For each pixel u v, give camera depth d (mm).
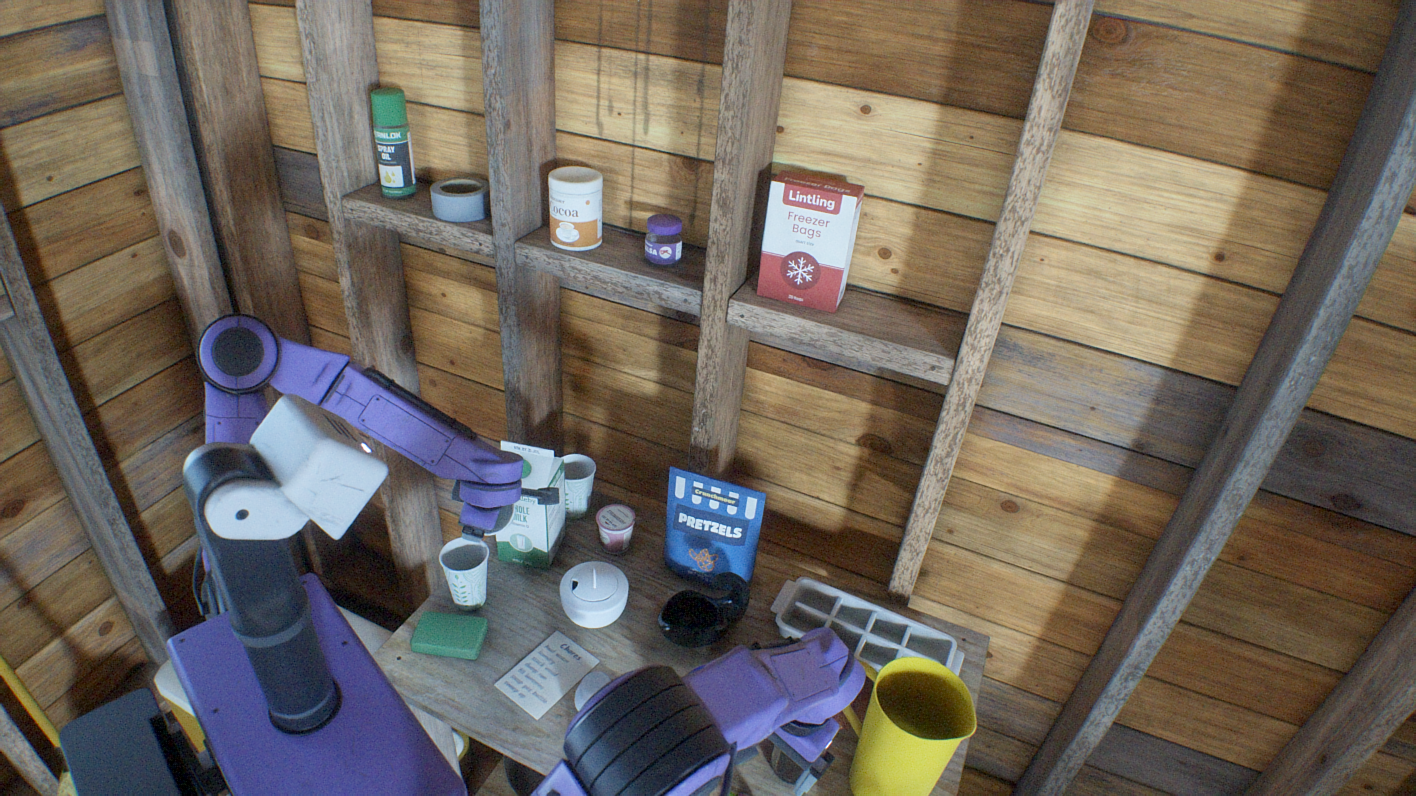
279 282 1884
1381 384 1036
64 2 1389
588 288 1565
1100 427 1258
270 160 1754
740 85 1085
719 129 1129
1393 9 827
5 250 1312
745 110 1100
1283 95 932
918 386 1363
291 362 928
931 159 1169
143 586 1796
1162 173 1042
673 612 1334
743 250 1270
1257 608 1286
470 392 1870
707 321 1300
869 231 1266
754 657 623
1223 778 1487
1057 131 945
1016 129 1098
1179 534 1201
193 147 1613
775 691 603
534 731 1162
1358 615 1208
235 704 722
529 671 1247
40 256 1507
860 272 1306
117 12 1455
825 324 1217
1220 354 1122
